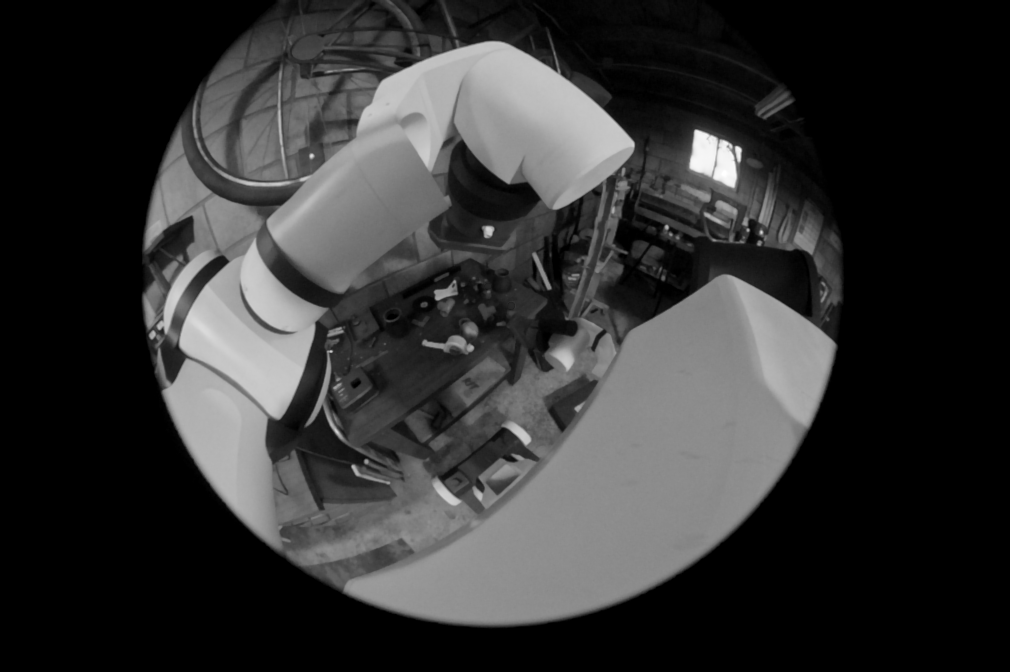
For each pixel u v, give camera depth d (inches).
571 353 14.96
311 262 2.74
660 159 68.38
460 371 23.79
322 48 4.05
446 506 23.82
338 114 15.93
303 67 4.49
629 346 2.99
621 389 2.20
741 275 3.19
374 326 28.94
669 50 17.53
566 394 48.52
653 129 62.75
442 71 2.82
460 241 9.88
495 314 32.50
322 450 15.63
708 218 54.97
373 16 8.26
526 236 62.76
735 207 45.72
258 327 2.50
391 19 10.02
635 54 28.88
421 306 33.43
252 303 2.25
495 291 37.19
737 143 31.90
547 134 2.95
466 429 40.93
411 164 2.75
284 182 8.50
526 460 13.60
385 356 24.69
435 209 3.71
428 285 38.04
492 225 6.73
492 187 5.27
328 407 15.18
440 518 21.00
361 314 30.82
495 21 19.32
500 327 30.20
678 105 46.54
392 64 16.28
